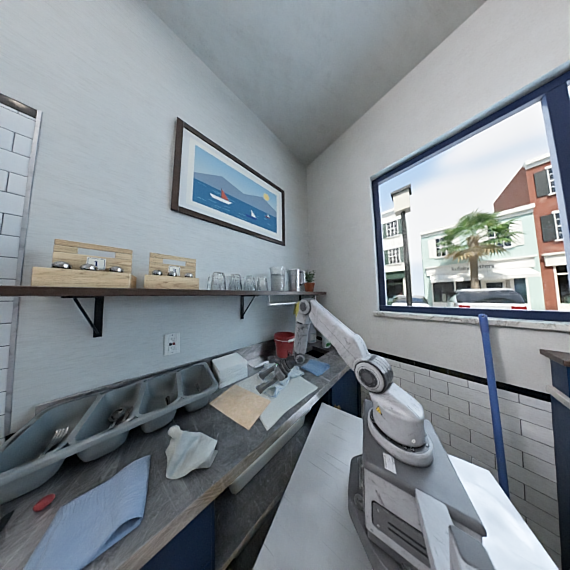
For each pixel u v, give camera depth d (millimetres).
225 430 458
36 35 467
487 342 627
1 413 401
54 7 494
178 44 785
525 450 577
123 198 612
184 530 279
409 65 897
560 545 507
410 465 249
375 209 1142
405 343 925
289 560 254
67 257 433
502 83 645
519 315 635
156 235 690
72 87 521
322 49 839
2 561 212
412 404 286
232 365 735
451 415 751
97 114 565
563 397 468
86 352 522
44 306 464
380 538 239
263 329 1122
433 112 836
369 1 689
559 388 498
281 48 835
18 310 430
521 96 634
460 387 731
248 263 1058
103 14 582
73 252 442
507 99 647
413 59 872
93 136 556
